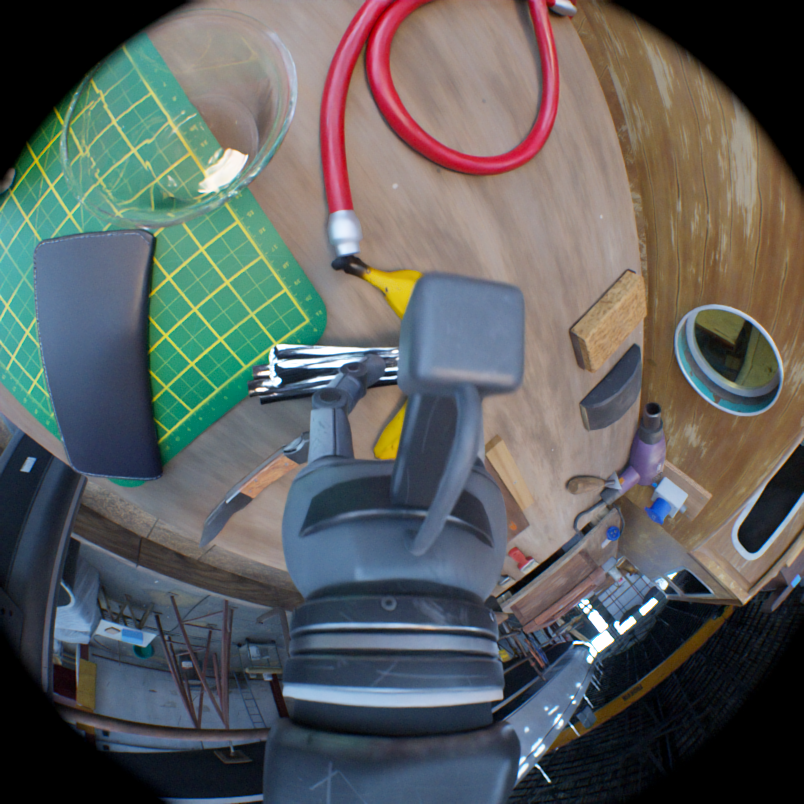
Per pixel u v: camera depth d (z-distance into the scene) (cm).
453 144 17.0
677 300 37.8
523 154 17.6
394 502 8.2
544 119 16.4
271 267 17.2
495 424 34.1
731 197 18.9
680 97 14.8
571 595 86.5
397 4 8.9
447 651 5.8
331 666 5.4
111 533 91.0
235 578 137.8
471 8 10.4
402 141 15.9
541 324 28.9
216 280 16.2
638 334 37.8
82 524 80.0
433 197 18.8
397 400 26.9
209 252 15.2
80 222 10.3
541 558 74.3
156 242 13.4
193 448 21.5
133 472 18.8
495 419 33.6
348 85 12.0
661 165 24.6
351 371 17.2
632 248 28.5
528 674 741.7
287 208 15.9
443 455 7.0
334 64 10.9
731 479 45.1
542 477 46.4
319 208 16.7
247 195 14.4
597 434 47.5
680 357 44.4
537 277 25.7
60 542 32.2
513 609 95.1
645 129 22.3
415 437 6.7
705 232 25.8
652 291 41.5
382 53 11.0
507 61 13.8
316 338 20.9
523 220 22.1
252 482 23.9
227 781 205.3
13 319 10.1
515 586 134.4
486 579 8.6
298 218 16.5
